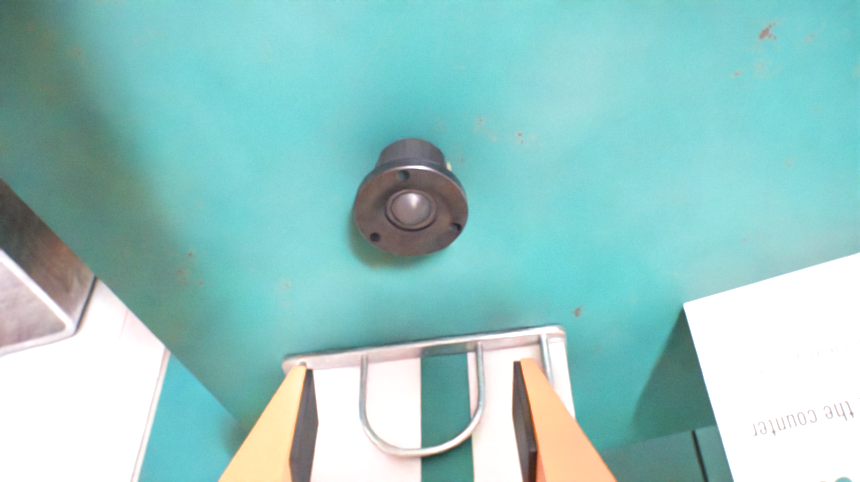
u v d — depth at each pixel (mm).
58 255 1040
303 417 184
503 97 294
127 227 336
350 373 398
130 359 998
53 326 1068
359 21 270
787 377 347
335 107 295
